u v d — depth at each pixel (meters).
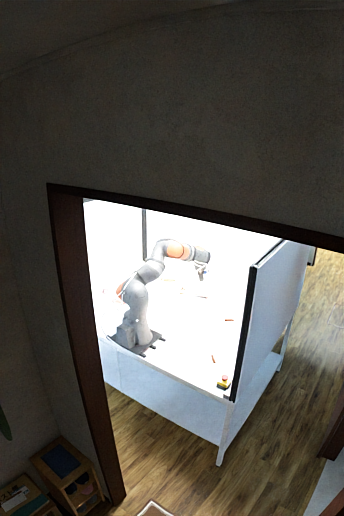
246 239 2.732
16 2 0.357
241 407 2.277
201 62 0.484
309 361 3.077
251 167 0.502
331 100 0.389
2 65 0.741
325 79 0.382
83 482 1.511
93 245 2.838
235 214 0.546
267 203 0.507
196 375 1.882
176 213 0.619
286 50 0.397
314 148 0.430
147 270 2.054
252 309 1.402
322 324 3.705
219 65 0.468
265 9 0.380
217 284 3.018
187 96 0.524
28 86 0.790
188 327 2.358
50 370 1.347
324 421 2.334
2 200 1.095
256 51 0.424
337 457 1.977
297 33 0.376
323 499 1.660
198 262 2.386
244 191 0.524
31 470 1.512
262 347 1.820
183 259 2.263
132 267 3.341
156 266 2.068
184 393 2.419
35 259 1.062
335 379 2.801
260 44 0.415
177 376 1.873
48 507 1.281
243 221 0.538
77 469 1.450
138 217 3.269
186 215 0.606
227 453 2.115
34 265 1.083
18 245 1.118
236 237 2.783
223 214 0.557
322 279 4.890
